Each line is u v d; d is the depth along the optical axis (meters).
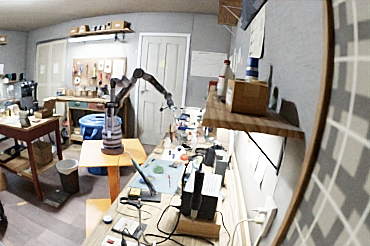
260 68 0.950
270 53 0.766
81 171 2.654
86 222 1.708
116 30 3.237
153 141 3.872
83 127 2.408
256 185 0.795
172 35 3.283
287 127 0.444
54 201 1.870
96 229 0.718
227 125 0.449
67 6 2.478
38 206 1.750
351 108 0.175
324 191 0.218
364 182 0.136
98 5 2.671
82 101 3.217
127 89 1.513
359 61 0.152
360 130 0.155
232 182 1.199
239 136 1.451
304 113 0.432
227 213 0.909
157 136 3.832
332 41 0.212
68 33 3.537
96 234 0.691
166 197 1.008
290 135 0.431
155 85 1.516
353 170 0.160
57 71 3.832
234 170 1.285
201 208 0.731
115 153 1.597
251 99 0.531
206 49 3.277
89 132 2.409
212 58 3.302
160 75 3.520
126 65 3.557
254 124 0.440
